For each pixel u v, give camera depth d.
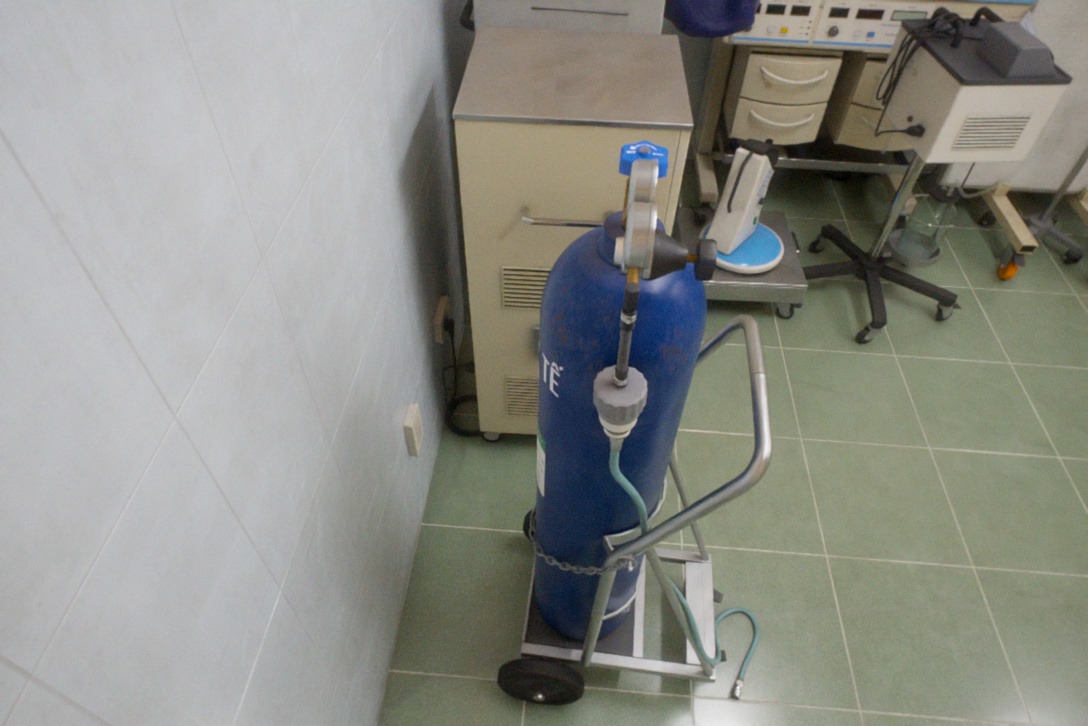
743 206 2.326
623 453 1.019
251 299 0.832
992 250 2.849
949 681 1.685
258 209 0.833
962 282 2.707
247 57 0.781
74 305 0.537
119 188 0.580
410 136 1.534
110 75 0.560
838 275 2.547
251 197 0.814
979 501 2.033
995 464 2.124
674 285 0.858
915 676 1.691
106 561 0.597
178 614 0.718
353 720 1.402
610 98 1.345
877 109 2.494
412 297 1.660
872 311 2.415
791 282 2.393
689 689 1.660
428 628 1.745
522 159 1.360
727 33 1.977
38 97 0.488
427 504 1.987
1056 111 2.560
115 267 0.582
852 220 2.971
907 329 2.520
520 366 1.813
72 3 0.514
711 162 2.936
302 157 0.953
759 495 2.031
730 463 2.105
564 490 1.138
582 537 1.217
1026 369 2.398
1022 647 1.745
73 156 0.525
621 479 0.992
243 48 0.771
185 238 0.683
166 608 0.695
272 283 0.888
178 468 0.699
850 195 3.100
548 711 1.620
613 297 0.845
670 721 1.611
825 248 2.835
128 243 0.597
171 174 0.652
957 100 1.854
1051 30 2.357
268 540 0.929
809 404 2.270
